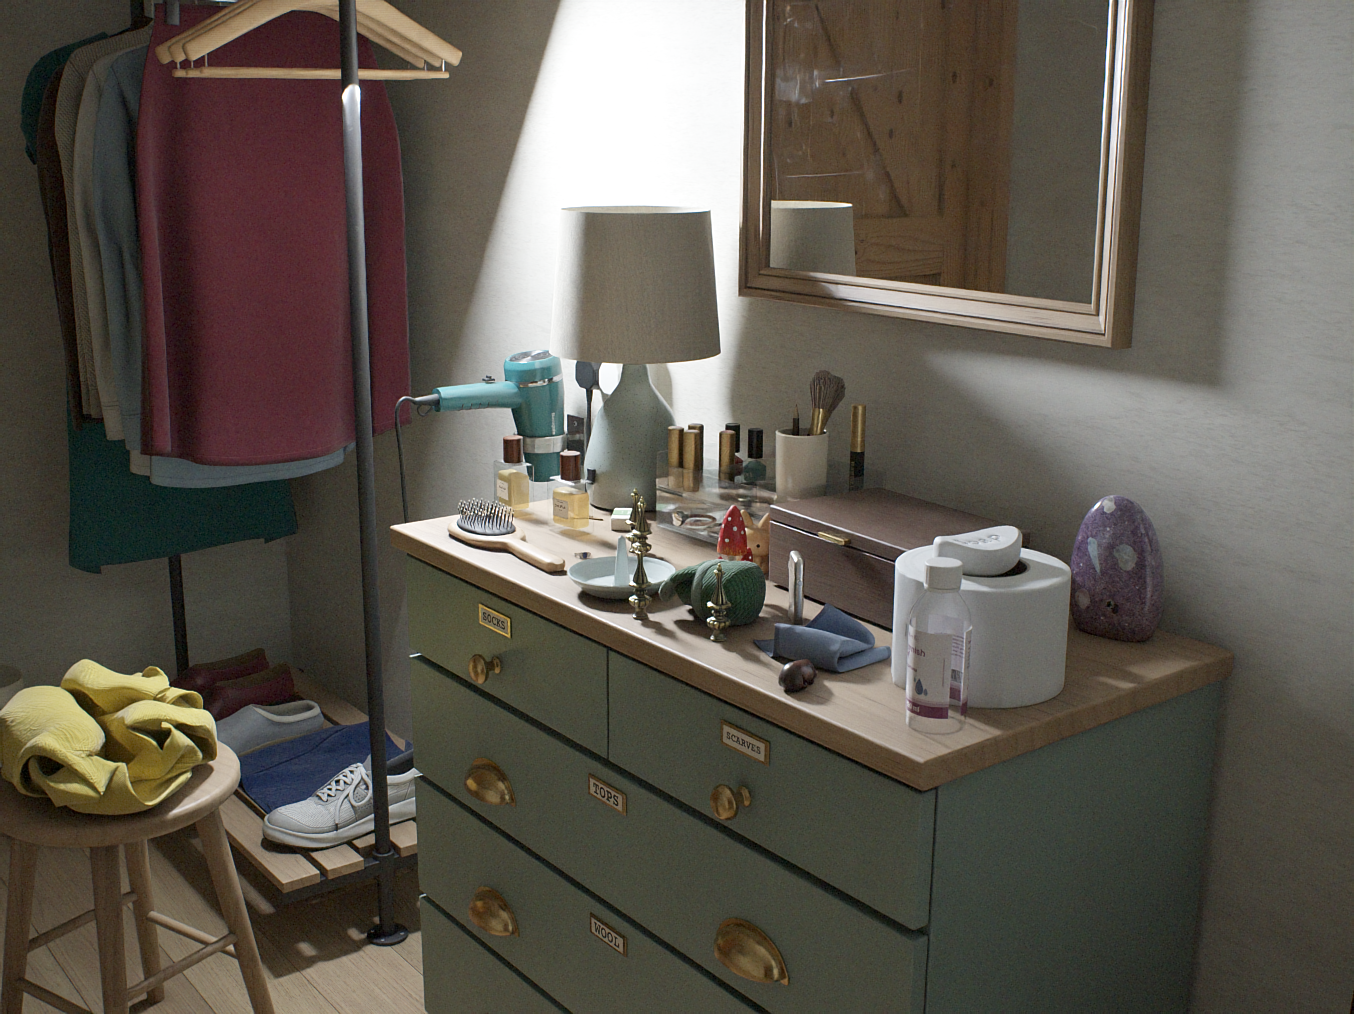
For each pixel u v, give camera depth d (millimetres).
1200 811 1476
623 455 1918
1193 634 1495
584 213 1833
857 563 1511
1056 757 1308
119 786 1829
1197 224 1427
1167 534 1503
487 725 1769
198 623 3224
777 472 1702
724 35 1927
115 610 3107
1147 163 1461
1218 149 1397
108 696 1968
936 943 1255
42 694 1956
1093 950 1406
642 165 2102
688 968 1507
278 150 2392
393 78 2306
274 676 3007
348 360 2555
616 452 1921
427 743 1903
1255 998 1492
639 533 1703
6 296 2858
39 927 2463
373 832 2496
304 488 3190
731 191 1960
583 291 1846
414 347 2710
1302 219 1341
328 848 2410
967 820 1248
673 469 1843
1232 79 1375
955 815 1236
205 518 2982
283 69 2138
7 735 1888
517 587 1643
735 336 1995
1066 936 1373
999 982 1322
